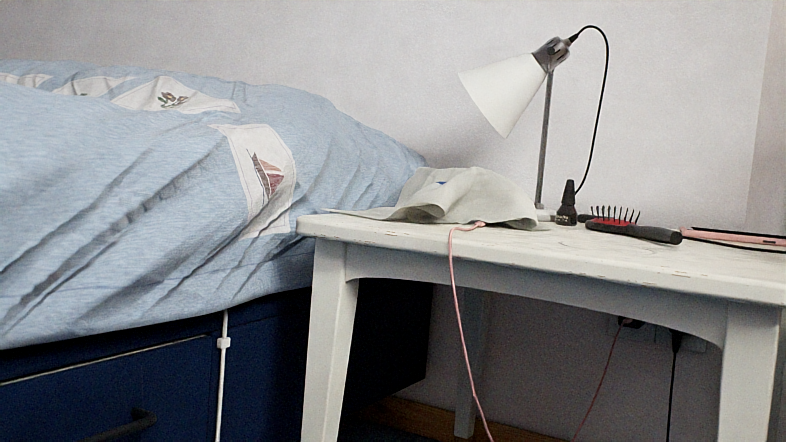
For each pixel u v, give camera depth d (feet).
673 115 4.038
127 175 2.394
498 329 4.558
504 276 2.636
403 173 4.084
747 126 3.871
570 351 4.351
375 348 4.128
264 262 3.093
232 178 2.806
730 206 3.921
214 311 2.782
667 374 4.101
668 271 2.271
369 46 4.916
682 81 4.011
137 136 2.516
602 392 4.272
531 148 4.418
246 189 2.846
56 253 2.195
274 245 3.116
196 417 2.931
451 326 4.707
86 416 2.478
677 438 4.089
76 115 2.352
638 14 4.105
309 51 5.142
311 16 5.124
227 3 5.468
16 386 2.247
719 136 3.934
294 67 5.207
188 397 2.880
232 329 3.078
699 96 3.973
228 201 2.744
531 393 4.473
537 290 2.581
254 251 2.989
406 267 2.821
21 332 2.156
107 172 2.333
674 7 4.017
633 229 3.215
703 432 4.026
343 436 4.690
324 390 2.987
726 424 2.288
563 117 4.321
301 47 5.173
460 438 4.424
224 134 2.879
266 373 3.306
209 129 2.851
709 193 3.967
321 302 2.979
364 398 4.085
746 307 2.249
